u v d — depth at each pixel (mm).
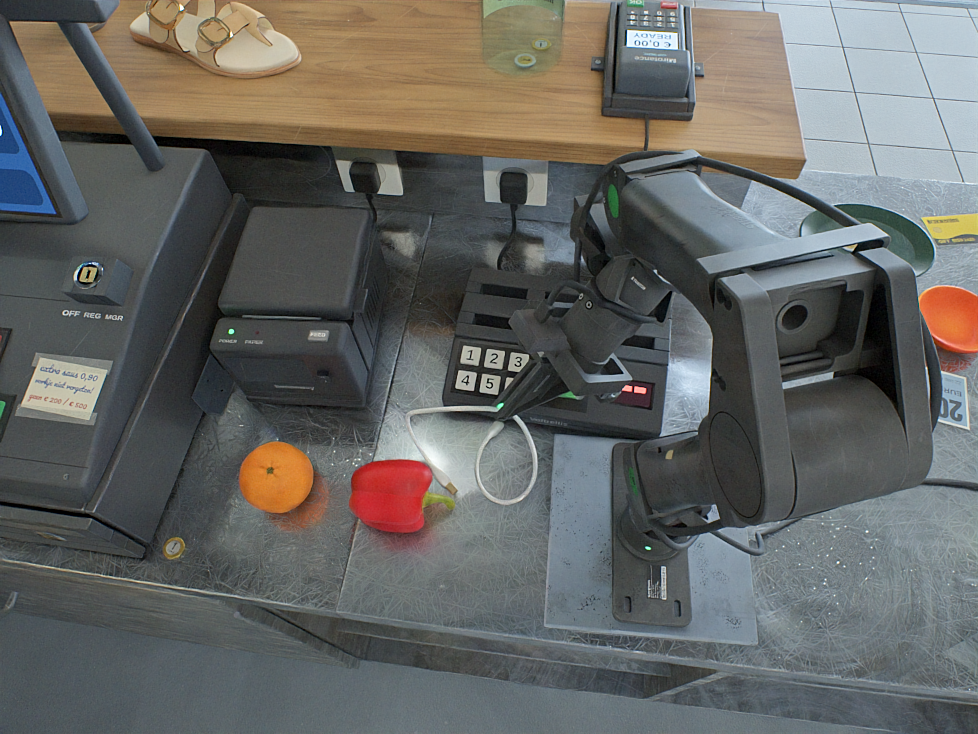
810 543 665
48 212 614
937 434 724
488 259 878
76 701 1425
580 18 810
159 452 681
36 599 1023
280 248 714
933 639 613
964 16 2716
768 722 1369
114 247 658
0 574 793
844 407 300
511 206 855
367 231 735
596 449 716
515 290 792
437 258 881
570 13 817
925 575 644
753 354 282
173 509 704
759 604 635
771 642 617
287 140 738
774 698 1290
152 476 672
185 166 709
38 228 675
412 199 908
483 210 908
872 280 296
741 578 639
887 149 2287
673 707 1391
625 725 1375
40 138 569
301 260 704
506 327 782
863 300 301
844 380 317
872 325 321
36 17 548
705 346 795
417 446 708
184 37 789
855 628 621
